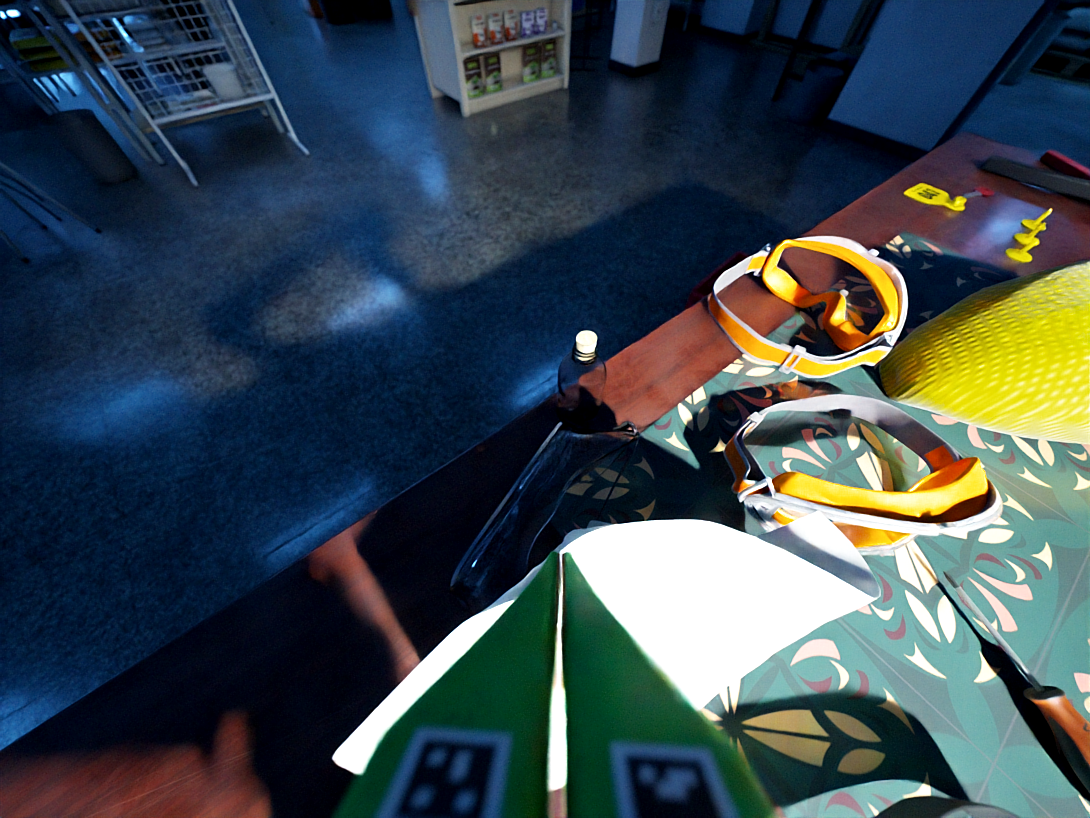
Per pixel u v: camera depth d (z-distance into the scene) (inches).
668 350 15.69
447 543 11.36
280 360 62.86
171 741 8.85
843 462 12.76
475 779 2.40
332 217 87.13
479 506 11.99
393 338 65.63
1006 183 23.38
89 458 52.84
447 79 117.51
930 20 88.06
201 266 77.03
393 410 57.24
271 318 68.48
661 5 126.43
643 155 104.29
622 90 132.12
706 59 151.16
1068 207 21.82
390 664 9.68
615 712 3.00
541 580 5.77
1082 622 10.12
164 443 54.14
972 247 19.66
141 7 85.36
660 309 69.60
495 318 68.36
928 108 95.19
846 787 8.36
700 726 2.89
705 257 78.37
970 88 88.62
